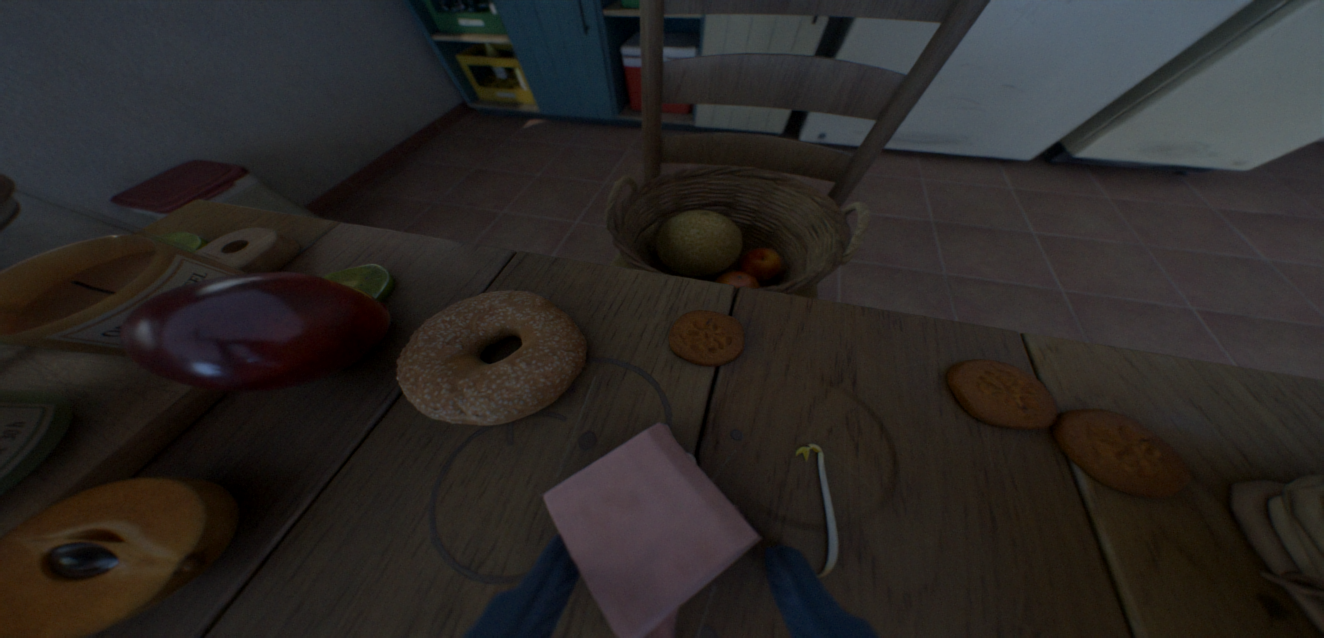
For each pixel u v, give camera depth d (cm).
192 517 10.5
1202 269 104.5
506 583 11.0
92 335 12.5
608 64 141.2
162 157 94.6
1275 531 10.8
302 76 117.7
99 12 79.9
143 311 10.3
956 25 31.9
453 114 179.5
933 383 14.6
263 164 114.9
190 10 91.9
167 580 9.5
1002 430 13.4
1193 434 13.0
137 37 85.5
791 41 117.0
